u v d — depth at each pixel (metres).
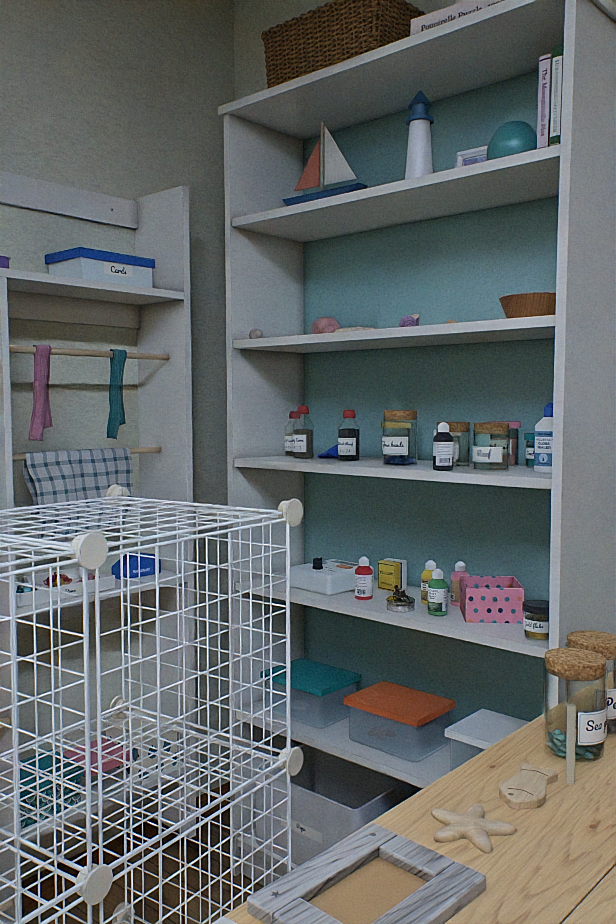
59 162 1.999
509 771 1.071
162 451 2.145
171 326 2.091
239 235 2.059
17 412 1.947
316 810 1.972
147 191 2.195
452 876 0.809
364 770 2.168
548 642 1.575
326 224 2.012
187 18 2.269
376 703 1.901
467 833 0.906
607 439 1.639
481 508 1.914
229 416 2.076
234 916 0.773
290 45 1.911
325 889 0.804
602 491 1.633
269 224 2.011
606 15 1.524
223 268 2.409
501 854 0.877
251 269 2.095
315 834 1.978
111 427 1.970
